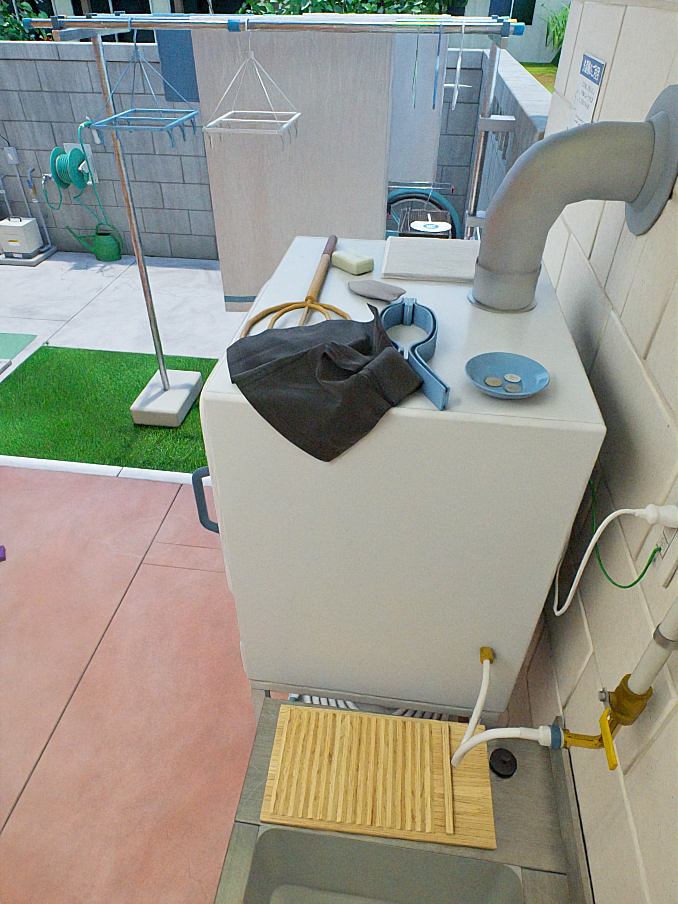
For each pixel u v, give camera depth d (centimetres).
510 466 77.4
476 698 112.2
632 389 86.7
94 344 383.2
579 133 83.3
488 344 88.7
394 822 95.7
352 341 83.6
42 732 184.0
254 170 244.0
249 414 78.1
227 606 221.7
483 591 93.2
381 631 103.4
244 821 96.8
